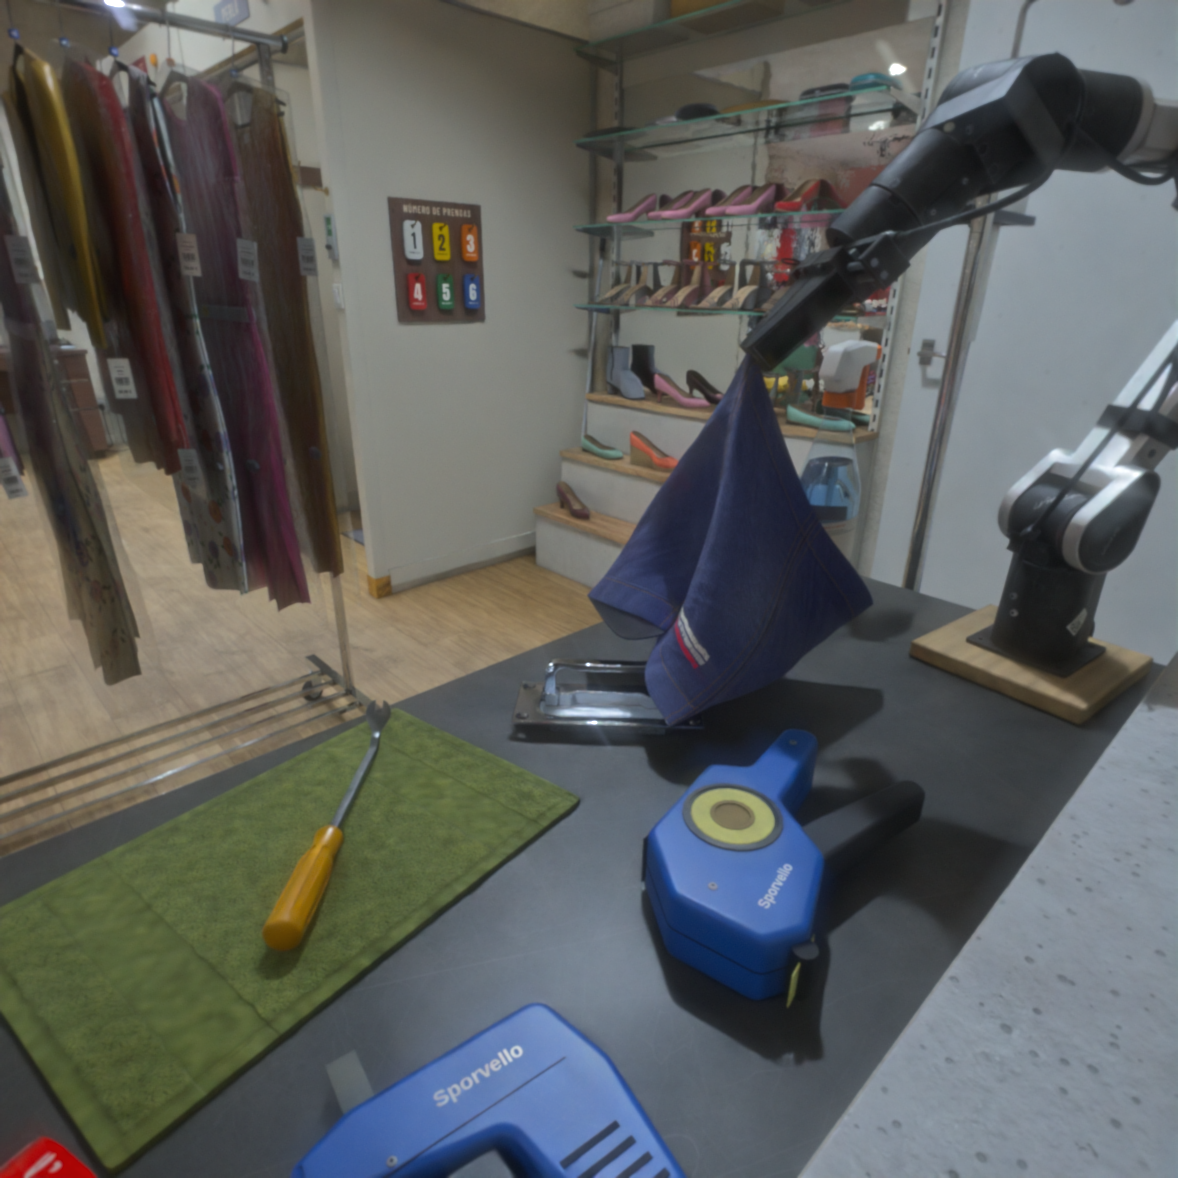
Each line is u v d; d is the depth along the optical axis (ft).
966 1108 0.630
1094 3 5.811
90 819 5.911
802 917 1.178
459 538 10.793
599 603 2.238
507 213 9.767
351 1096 1.051
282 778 1.695
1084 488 2.145
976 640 2.285
